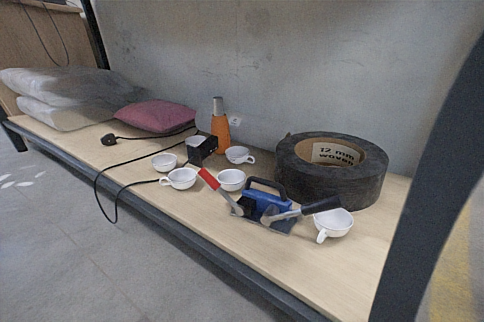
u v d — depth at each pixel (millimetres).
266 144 998
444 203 263
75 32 1760
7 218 1073
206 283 767
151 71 1621
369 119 927
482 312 717
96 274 811
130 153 1076
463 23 721
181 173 874
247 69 1166
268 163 964
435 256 289
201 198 786
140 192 826
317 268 557
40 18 1633
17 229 1012
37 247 925
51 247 919
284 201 659
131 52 1675
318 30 919
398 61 813
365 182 671
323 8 884
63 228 999
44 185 1269
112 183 912
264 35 1052
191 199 783
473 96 222
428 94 801
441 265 814
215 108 960
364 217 692
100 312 709
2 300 780
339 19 867
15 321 726
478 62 215
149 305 716
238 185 785
